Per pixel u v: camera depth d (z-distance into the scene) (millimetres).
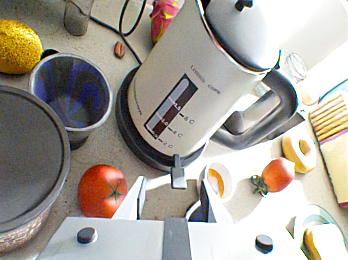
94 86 336
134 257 73
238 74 272
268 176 484
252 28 280
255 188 511
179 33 290
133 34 498
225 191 427
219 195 422
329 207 617
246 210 477
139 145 389
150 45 511
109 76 432
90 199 292
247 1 263
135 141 386
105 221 89
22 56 338
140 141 391
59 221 313
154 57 336
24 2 402
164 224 88
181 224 88
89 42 437
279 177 475
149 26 531
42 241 297
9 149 192
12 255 278
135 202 152
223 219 136
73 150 355
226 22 260
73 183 338
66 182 334
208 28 257
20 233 220
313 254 494
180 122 335
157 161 391
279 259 76
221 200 395
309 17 530
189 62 284
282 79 311
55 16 422
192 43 275
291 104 324
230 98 301
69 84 340
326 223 562
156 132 361
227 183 430
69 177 339
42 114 214
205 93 295
